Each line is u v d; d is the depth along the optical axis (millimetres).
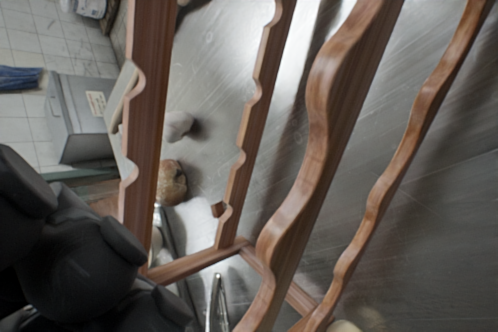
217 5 441
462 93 241
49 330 56
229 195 388
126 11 2441
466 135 242
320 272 370
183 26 511
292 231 143
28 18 2347
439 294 274
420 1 253
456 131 247
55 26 2470
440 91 210
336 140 129
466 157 244
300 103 357
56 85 1797
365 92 127
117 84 759
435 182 263
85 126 1819
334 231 347
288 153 381
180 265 381
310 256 378
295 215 140
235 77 434
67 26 2542
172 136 505
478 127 236
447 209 259
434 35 249
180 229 622
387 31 115
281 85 374
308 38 337
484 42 226
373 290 321
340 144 134
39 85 2195
